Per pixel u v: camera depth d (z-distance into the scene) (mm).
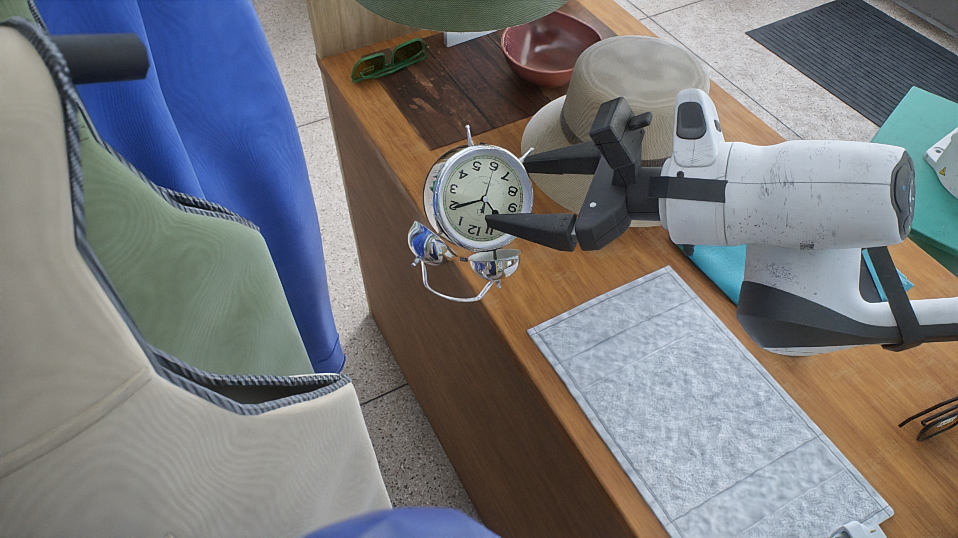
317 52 1128
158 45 400
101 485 199
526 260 859
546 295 825
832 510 660
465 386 1073
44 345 165
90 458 191
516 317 804
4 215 142
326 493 357
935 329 573
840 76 2338
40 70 140
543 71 1005
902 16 2588
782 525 650
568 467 766
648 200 594
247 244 377
